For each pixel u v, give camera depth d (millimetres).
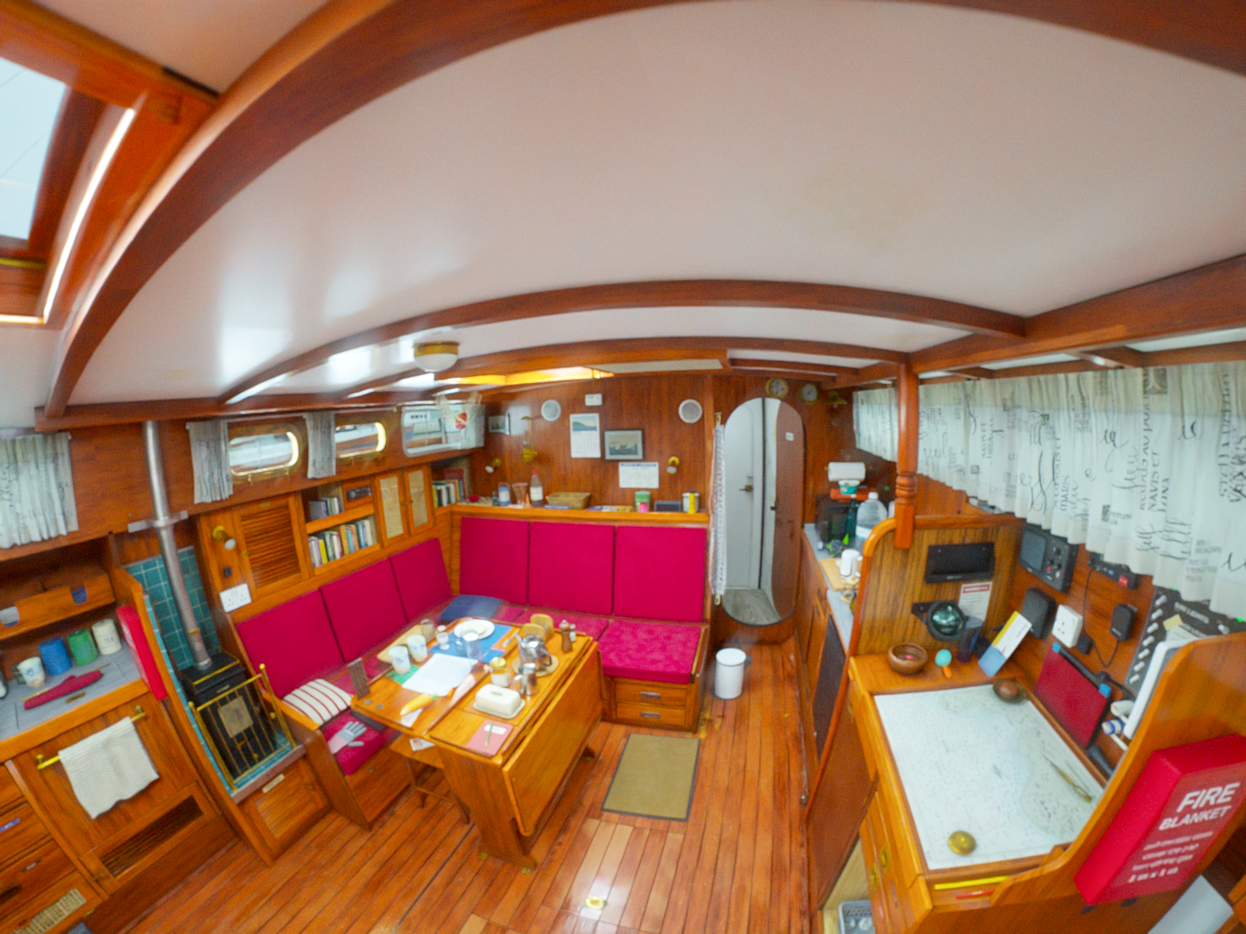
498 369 1475
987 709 797
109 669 847
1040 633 810
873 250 415
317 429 1792
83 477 757
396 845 1235
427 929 879
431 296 670
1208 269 157
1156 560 365
